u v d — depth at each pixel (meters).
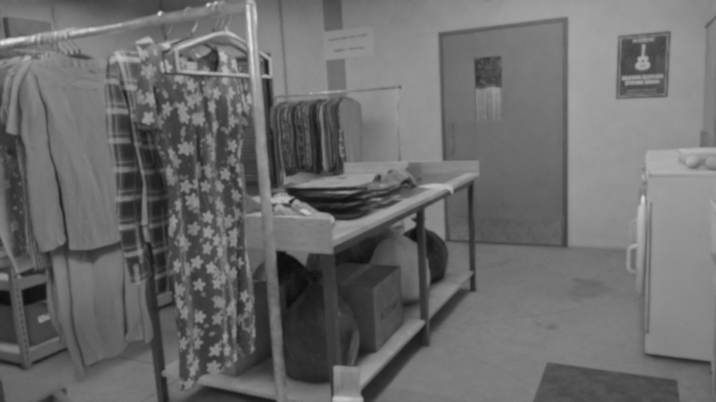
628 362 2.949
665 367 2.872
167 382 3.024
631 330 3.354
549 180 5.323
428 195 3.193
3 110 1.711
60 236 1.805
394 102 5.897
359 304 2.853
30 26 5.243
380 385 2.855
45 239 1.752
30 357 3.300
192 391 2.907
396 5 5.718
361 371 2.667
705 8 4.577
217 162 1.741
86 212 1.881
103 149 1.935
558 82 5.148
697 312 2.864
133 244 1.571
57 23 5.824
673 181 2.816
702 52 4.635
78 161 1.851
